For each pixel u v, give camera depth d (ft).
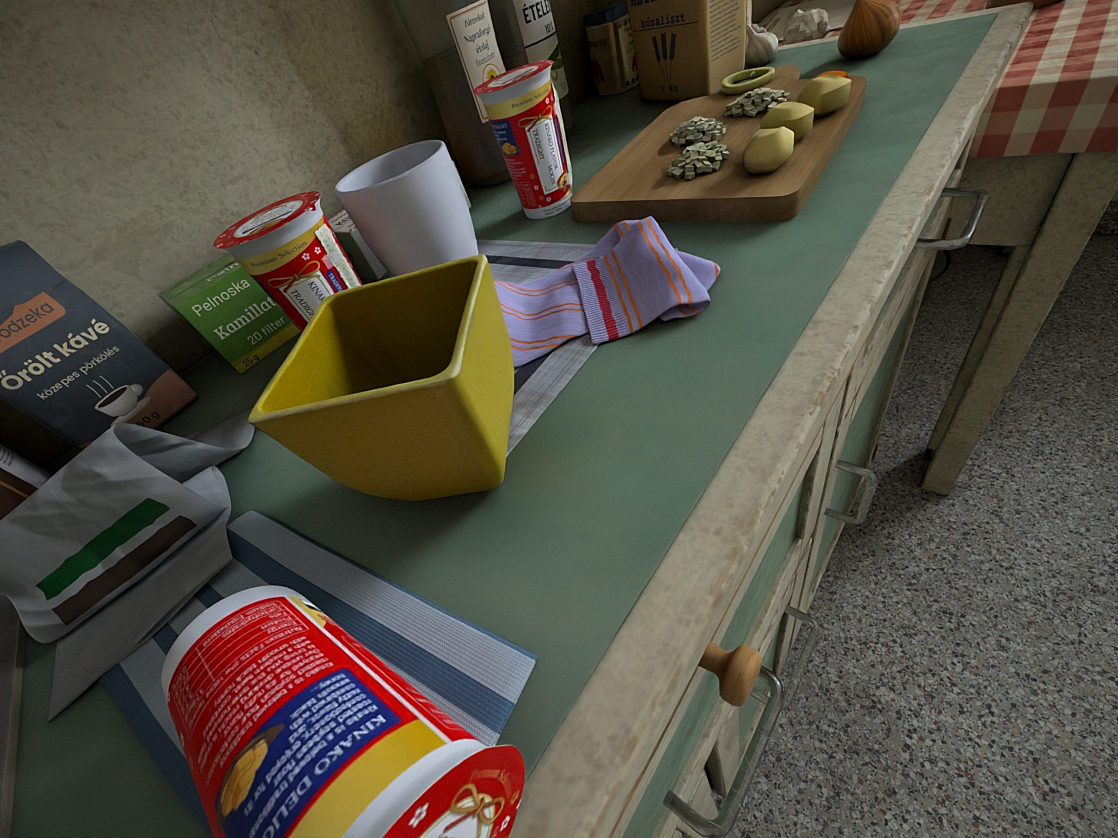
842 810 2.435
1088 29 1.947
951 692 2.627
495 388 0.664
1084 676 2.518
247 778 0.374
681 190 1.200
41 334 1.031
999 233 2.191
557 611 0.604
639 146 1.505
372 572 0.727
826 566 2.979
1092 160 1.829
